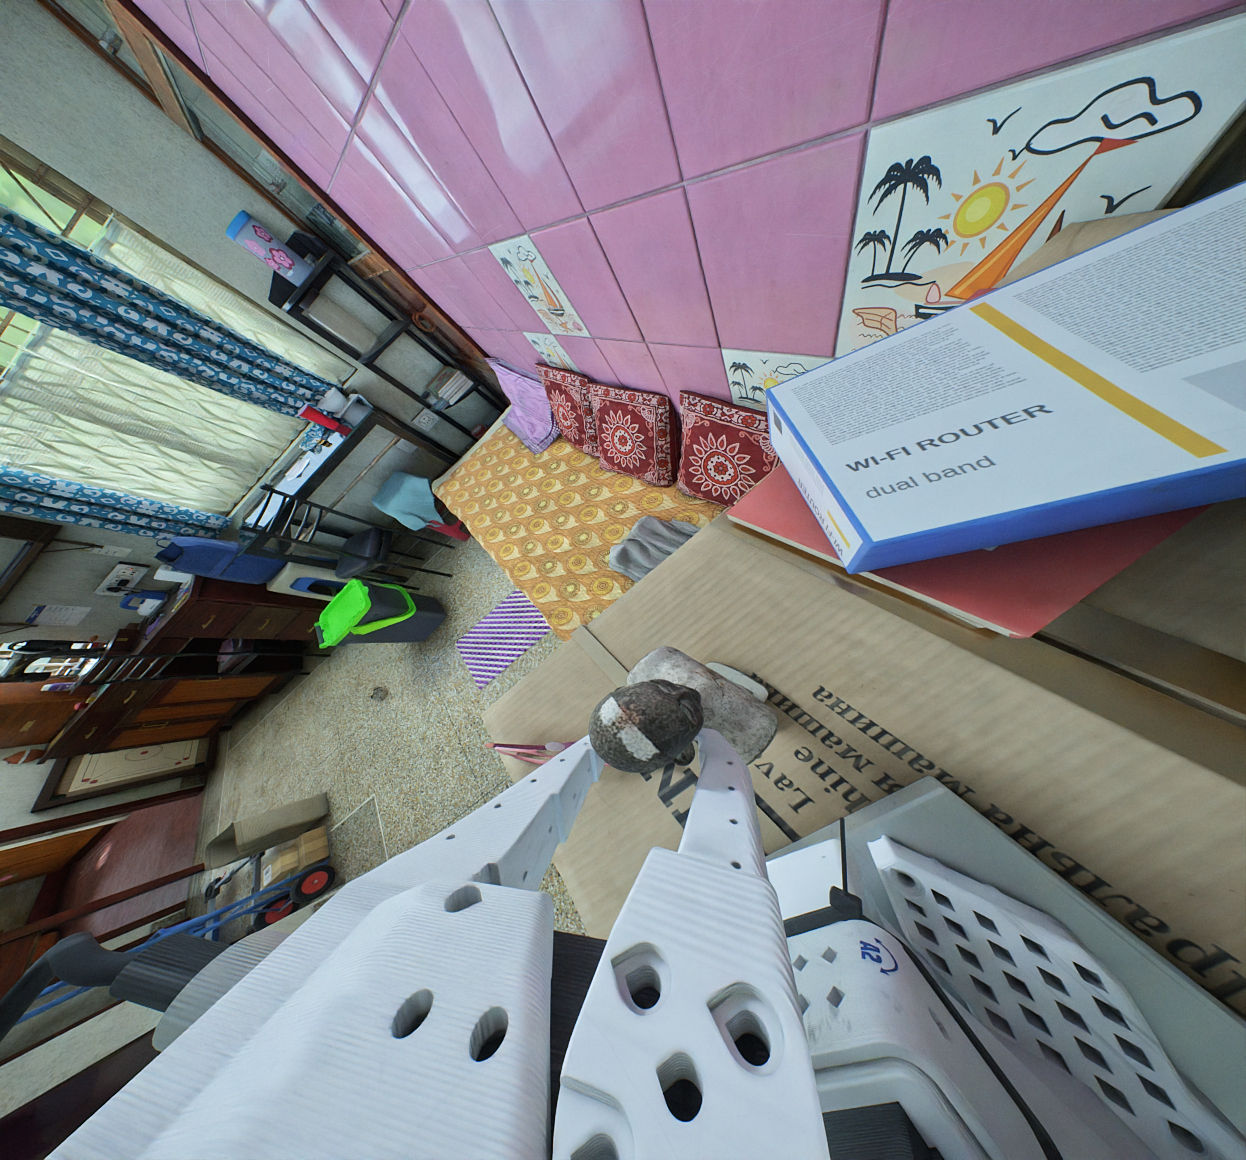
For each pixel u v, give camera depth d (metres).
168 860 2.190
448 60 0.347
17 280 0.996
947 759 0.140
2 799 1.843
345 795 1.603
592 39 0.262
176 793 2.253
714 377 0.561
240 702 2.341
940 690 0.149
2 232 0.934
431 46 0.344
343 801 1.593
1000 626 0.134
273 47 0.485
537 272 0.595
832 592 0.185
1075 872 0.115
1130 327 0.111
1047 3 0.154
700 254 0.376
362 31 0.376
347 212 0.871
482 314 0.949
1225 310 0.102
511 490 1.305
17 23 0.826
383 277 1.159
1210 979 0.098
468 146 0.433
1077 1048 0.086
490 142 0.407
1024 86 0.175
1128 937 0.098
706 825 0.059
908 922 0.107
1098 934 0.100
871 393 0.145
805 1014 0.061
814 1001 0.063
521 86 0.326
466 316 1.046
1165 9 0.141
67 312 1.072
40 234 1.012
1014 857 0.112
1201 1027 0.088
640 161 0.323
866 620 0.172
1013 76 0.174
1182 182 0.173
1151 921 0.106
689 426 0.688
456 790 1.302
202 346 1.268
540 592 0.998
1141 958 0.096
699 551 0.234
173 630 1.642
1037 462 0.109
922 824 0.125
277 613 1.877
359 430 1.388
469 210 0.552
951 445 0.123
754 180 0.282
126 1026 0.896
